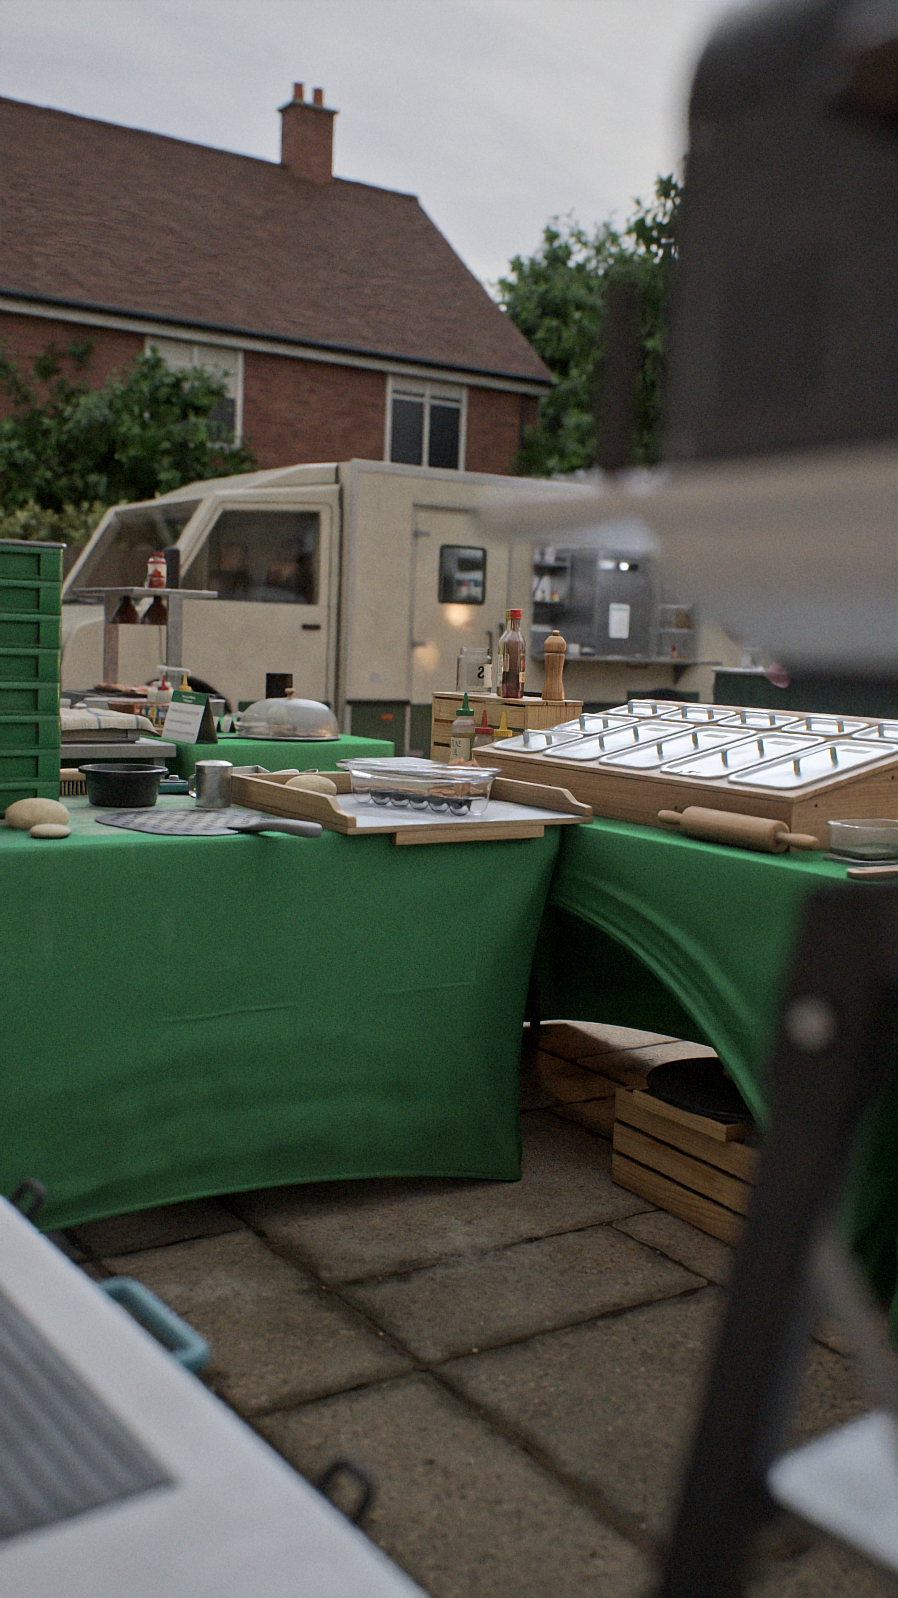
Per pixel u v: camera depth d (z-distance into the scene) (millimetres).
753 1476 615
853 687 517
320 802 2658
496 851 2789
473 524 695
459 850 2741
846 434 471
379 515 10342
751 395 502
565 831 2891
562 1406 2097
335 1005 2652
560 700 3616
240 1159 2599
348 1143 2716
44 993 2341
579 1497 1874
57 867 2312
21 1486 891
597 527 623
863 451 466
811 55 478
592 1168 3055
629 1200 2887
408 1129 2787
